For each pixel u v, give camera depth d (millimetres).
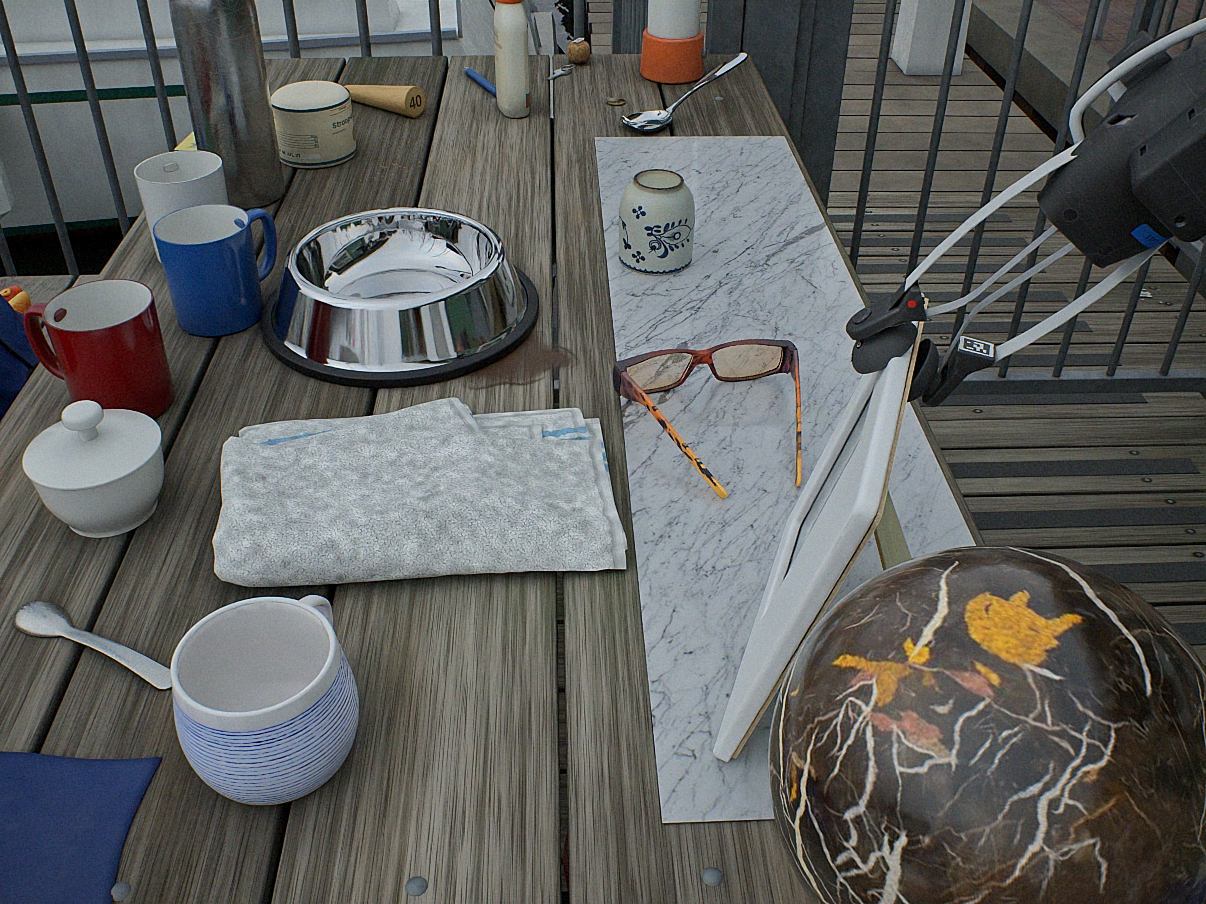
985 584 328
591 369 947
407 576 728
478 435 809
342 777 611
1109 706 296
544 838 582
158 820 586
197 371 941
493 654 686
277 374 937
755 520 788
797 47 1702
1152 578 1834
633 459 844
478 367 941
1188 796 294
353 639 695
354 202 1215
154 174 1087
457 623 707
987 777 293
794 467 838
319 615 601
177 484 817
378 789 605
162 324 1003
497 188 1248
